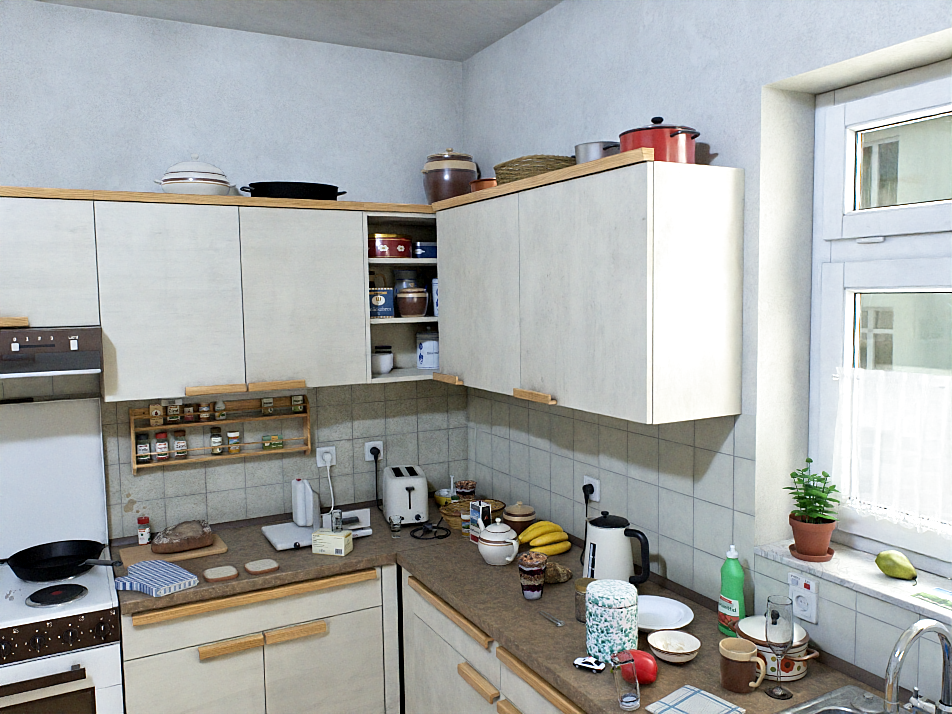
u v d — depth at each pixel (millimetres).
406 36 3016
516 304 2430
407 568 2613
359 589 2661
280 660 2545
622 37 2412
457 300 2793
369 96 3175
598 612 1860
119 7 2670
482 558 2618
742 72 2001
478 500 2810
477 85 3249
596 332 2071
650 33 2299
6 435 2612
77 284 2422
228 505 3011
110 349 2479
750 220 2003
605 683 1769
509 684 2066
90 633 2263
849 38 1728
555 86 2747
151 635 2349
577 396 2164
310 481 3161
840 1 1743
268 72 2978
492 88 3140
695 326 1963
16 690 2128
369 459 3263
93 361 2332
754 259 1998
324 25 2879
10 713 2607
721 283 1996
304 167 3067
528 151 2926
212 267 2611
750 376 2030
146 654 2346
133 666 2330
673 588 2305
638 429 2440
